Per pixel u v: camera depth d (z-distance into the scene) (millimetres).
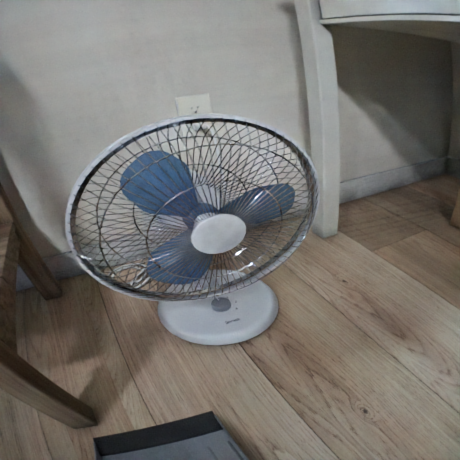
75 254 420
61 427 408
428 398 406
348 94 816
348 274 721
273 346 566
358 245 814
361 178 989
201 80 665
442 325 544
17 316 672
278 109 772
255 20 615
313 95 639
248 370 522
